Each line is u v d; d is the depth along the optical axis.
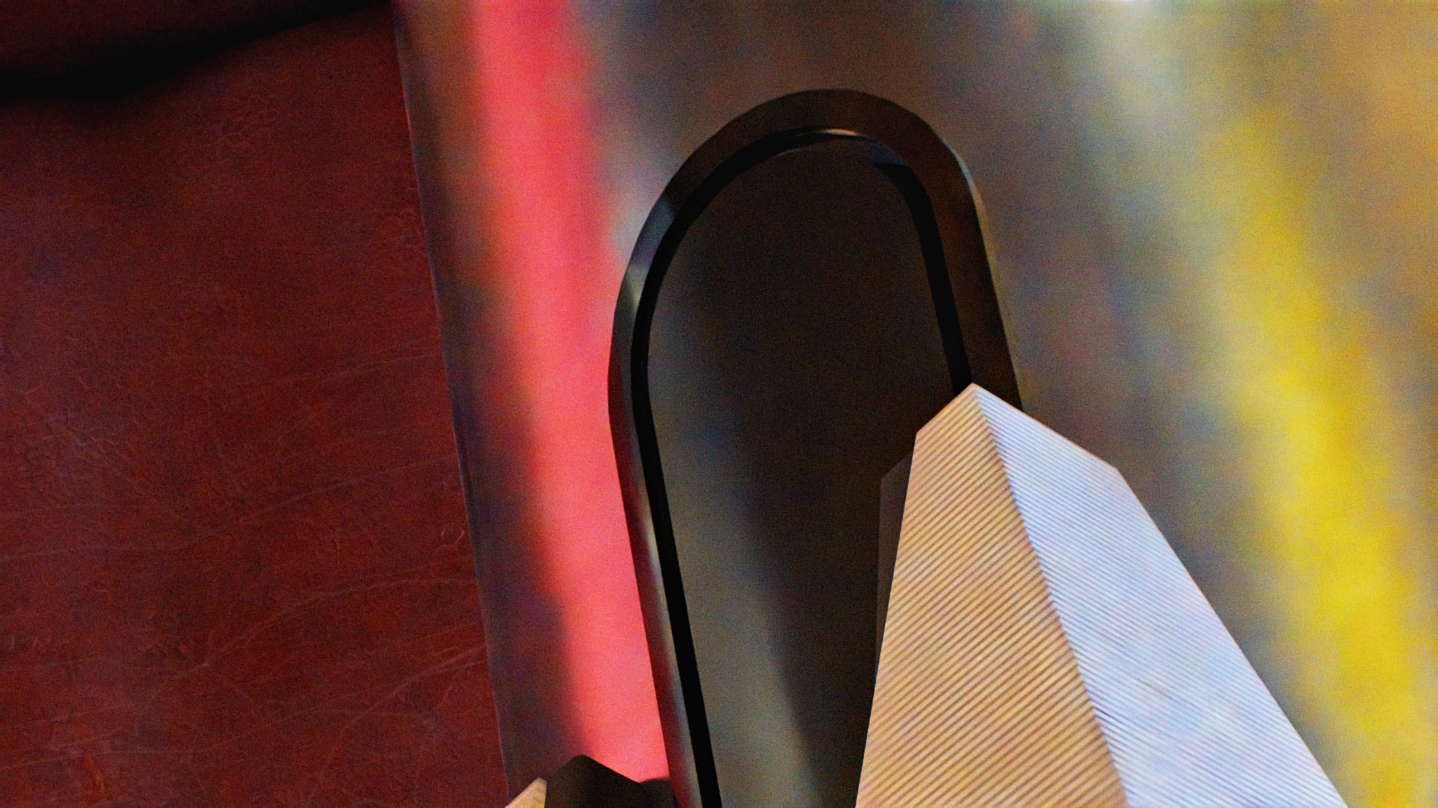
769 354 0.111
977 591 0.092
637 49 0.120
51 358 0.787
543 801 0.113
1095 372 0.105
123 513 0.778
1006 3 0.111
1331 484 0.101
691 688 0.111
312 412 0.770
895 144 0.110
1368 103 0.106
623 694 0.114
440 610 0.749
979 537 0.094
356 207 0.782
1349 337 0.103
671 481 0.113
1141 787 0.081
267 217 0.787
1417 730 0.097
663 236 0.116
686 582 0.112
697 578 0.111
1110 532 0.096
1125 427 0.104
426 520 0.756
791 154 0.113
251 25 0.839
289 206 0.786
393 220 0.779
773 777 0.107
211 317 0.787
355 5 0.885
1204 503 0.102
